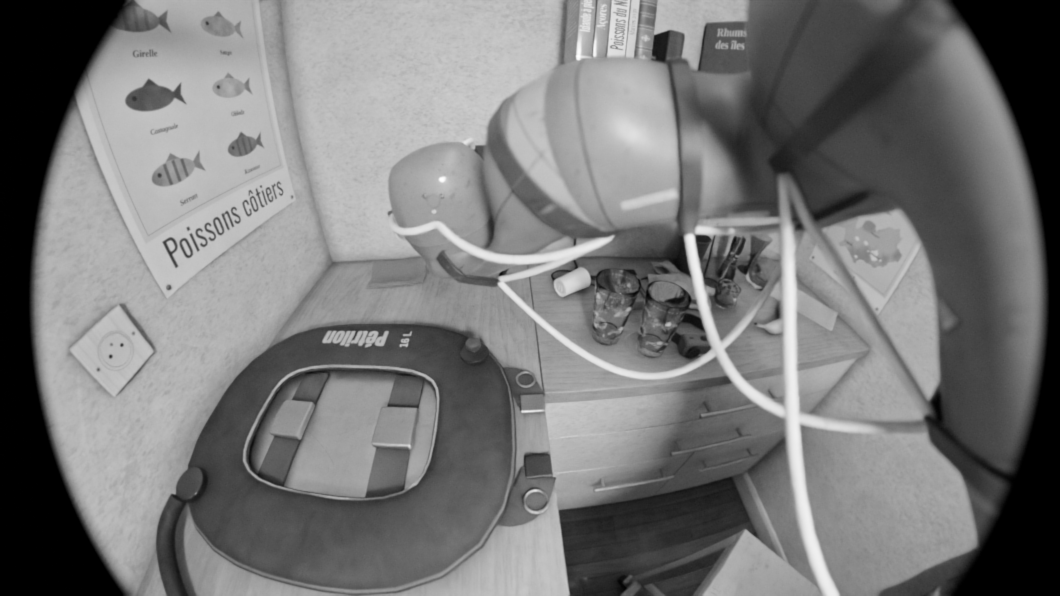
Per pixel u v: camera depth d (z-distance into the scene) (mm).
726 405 624
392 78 541
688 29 516
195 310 331
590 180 179
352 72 516
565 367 531
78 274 146
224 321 394
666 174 169
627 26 384
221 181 365
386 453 364
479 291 701
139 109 189
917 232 72
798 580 282
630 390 505
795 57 79
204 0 221
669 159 163
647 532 958
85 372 150
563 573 272
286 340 483
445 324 605
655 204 188
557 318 637
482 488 323
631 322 637
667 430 653
